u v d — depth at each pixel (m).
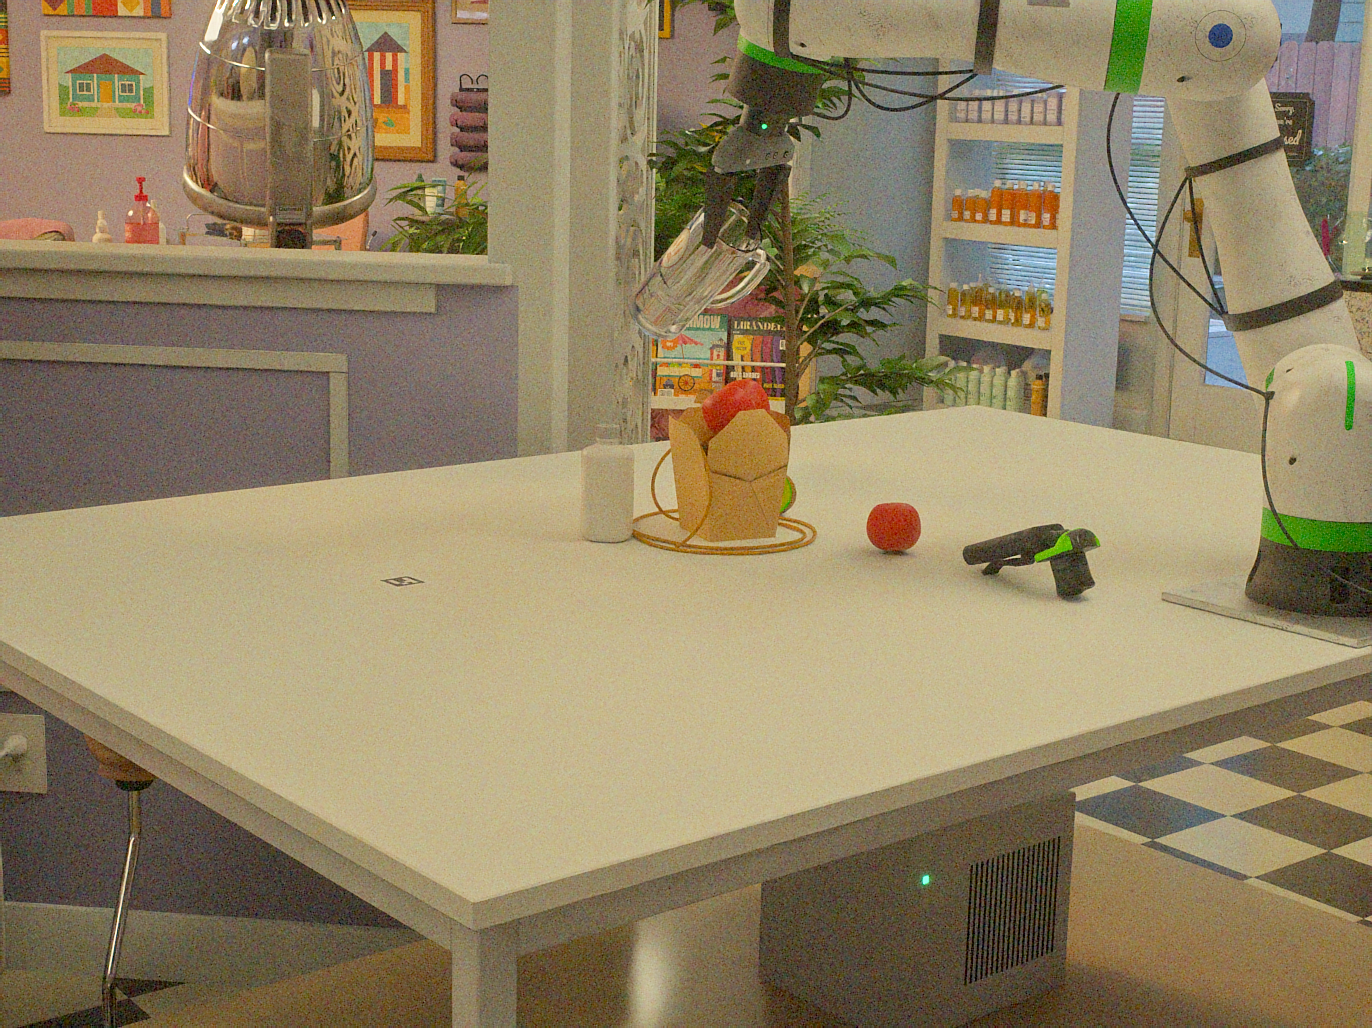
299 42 3.592
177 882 3.219
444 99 9.202
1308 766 4.432
